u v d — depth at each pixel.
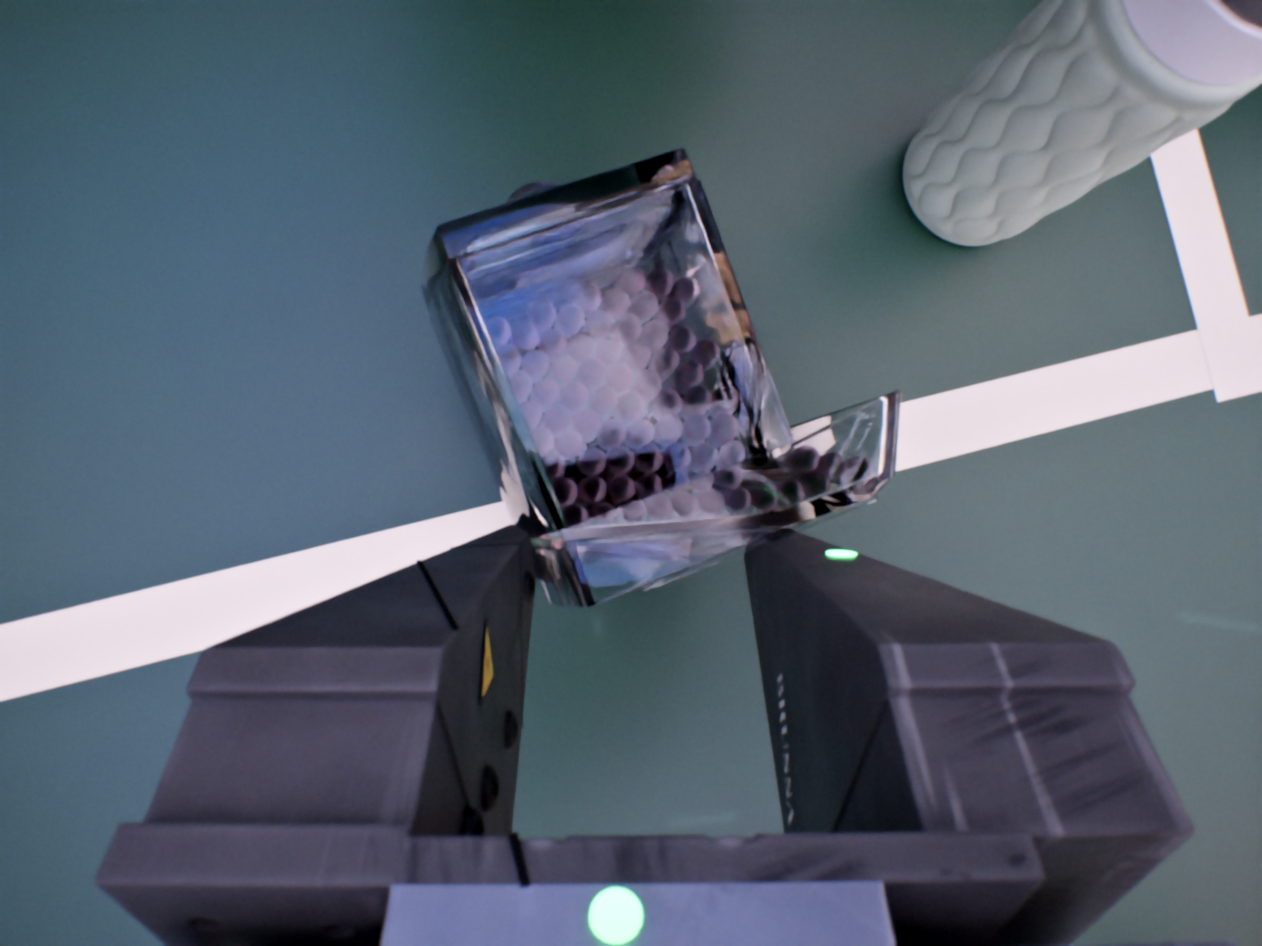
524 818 0.226
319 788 0.077
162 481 0.221
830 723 0.106
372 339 0.231
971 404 0.250
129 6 0.229
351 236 0.232
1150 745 0.080
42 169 0.223
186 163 0.228
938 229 0.244
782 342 0.244
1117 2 0.158
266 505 0.224
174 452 0.222
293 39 0.234
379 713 0.083
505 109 0.240
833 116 0.251
